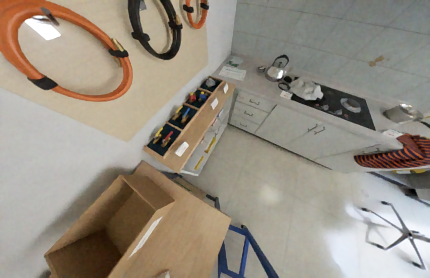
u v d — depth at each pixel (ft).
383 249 3.047
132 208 1.690
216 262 3.070
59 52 0.730
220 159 4.743
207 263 1.392
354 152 2.914
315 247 3.225
